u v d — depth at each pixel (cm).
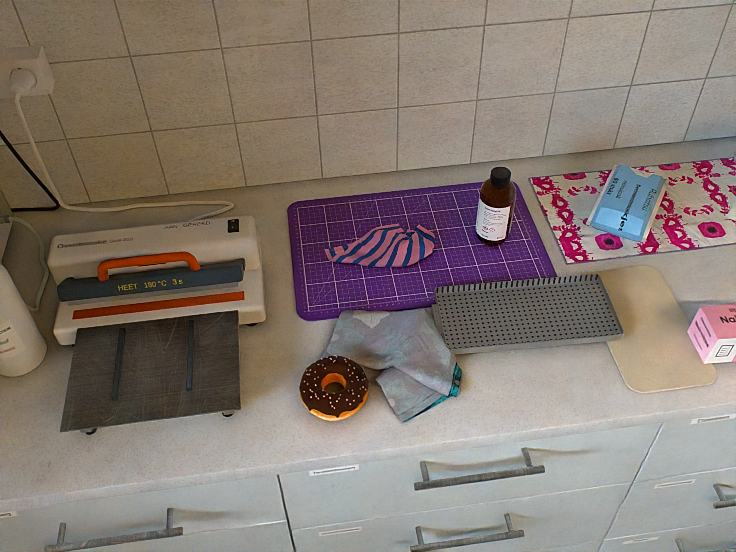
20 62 115.2
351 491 116.1
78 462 103.7
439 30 125.8
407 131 140.2
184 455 104.2
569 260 129.1
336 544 129.7
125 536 108.6
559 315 119.7
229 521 117.7
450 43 127.9
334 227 135.6
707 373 111.8
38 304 123.0
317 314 121.3
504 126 142.6
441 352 112.9
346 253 130.4
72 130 130.0
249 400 110.3
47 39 117.4
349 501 118.5
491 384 111.5
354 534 127.7
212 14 118.2
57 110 126.7
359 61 128.0
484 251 130.6
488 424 106.8
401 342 113.0
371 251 130.7
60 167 135.2
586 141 148.2
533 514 132.1
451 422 107.1
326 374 109.4
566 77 136.4
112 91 125.6
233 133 135.1
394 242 129.4
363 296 123.8
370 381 112.3
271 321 120.8
